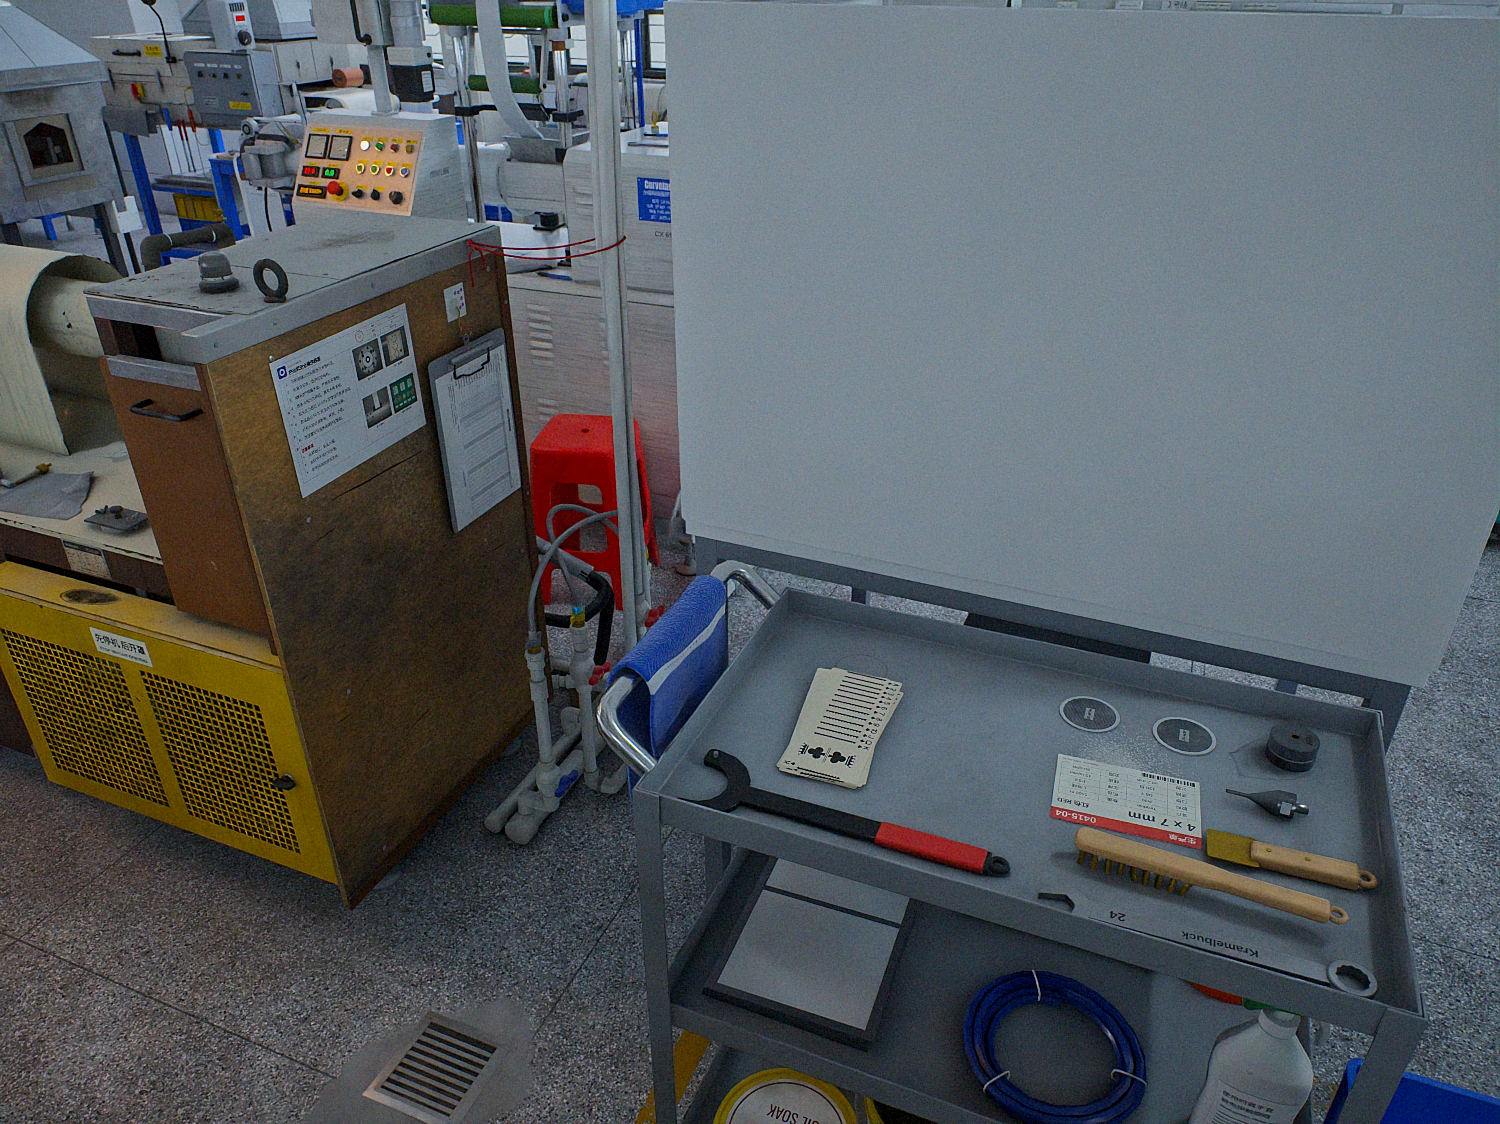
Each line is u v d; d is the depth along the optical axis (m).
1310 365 1.167
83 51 4.067
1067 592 1.408
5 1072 1.776
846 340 1.370
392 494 1.853
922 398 1.365
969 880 1.044
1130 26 1.090
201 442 1.624
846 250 1.316
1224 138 1.102
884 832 1.087
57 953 1.986
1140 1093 1.188
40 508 2.001
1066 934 0.975
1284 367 1.178
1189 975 0.943
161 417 1.571
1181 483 1.282
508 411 2.101
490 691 2.266
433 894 2.109
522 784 2.317
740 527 1.571
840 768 1.173
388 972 1.949
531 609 1.973
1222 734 1.237
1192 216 1.146
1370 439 1.177
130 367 1.604
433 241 1.867
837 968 1.322
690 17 1.262
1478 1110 1.382
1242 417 1.220
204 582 1.784
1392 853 1.040
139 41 5.386
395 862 2.058
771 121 1.280
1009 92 1.162
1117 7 5.053
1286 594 1.293
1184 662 2.789
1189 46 1.077
